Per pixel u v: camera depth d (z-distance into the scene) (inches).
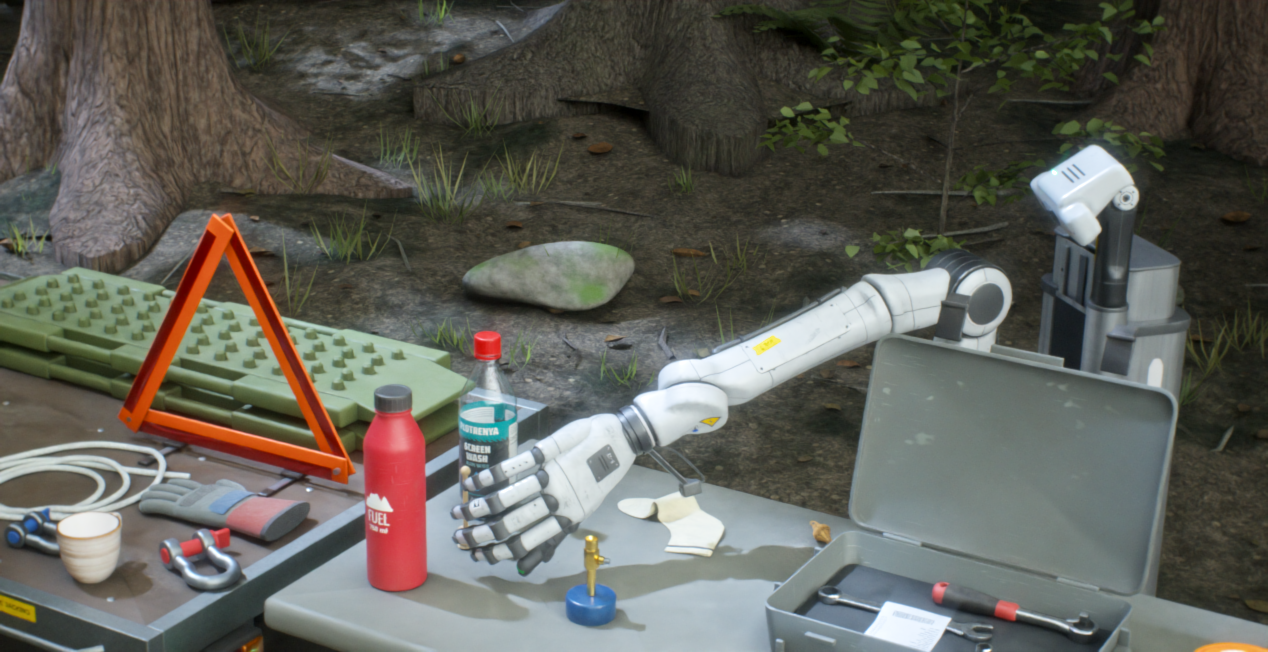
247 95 256.58
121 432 128.87
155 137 248.45
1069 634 92.72
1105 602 93.79
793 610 95.17
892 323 104.10
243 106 255.54
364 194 253.34
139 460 124.86
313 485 121.92
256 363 131.47
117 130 243.86
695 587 99.42
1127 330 94.28
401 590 98.28
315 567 115.18
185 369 130.71
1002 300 105.75
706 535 104.43
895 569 98.86
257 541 114.71
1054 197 99.35
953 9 212.64
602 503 108.27
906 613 94.13
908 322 104.55
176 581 109.96
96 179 240.36
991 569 96.34
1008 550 96.60
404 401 95.71
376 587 98.51
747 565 101.76
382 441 95.81
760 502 108.78
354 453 126.50
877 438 99.60
